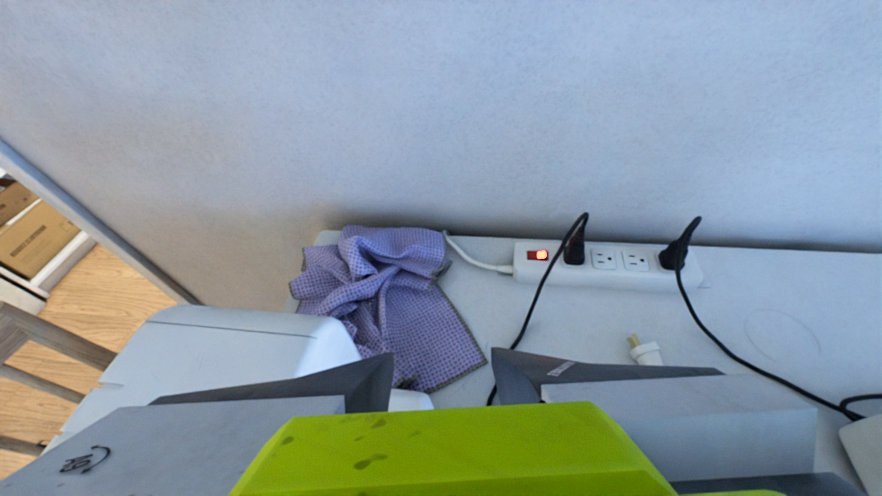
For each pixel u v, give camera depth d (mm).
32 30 433
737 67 360
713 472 52
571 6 339
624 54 365
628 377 68
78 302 1520
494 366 116
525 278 499
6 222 1464
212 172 582
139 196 657
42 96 509
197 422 54
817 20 322
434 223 603
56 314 1489
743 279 481
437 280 514
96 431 53
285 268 784
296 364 175
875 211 467
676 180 472
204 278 874
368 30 381
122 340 1378
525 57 380
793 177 445
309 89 443
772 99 378
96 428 53
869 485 317
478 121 445
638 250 486
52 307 1516
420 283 504
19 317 438
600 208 527
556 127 437
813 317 439
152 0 387
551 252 499
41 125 553
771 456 52
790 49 342
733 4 321
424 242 531
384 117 459
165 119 511
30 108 530
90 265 1657
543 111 424
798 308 448
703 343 431
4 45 455
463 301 499
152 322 200
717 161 443
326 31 387
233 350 183
